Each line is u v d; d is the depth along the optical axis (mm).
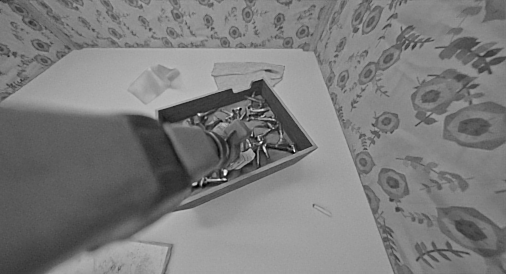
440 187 205
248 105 388
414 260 230
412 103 247
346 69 428
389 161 281
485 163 167
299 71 597
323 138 419
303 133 278
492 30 168
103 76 643
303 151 255
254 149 281
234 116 359
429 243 213
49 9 639
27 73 640
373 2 343
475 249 171
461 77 191
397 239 258
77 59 738
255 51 700
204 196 229
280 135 319
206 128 353
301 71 596
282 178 362
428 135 222
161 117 335
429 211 215
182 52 727
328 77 528
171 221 321
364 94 354
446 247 195
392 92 283
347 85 420
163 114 346
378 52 321
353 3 415
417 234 229
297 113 475
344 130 421
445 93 205
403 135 258
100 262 275
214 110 394
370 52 343
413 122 244
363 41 368
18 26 608
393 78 283
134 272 265
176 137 74
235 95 389
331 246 285
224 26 634
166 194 50
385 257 272
